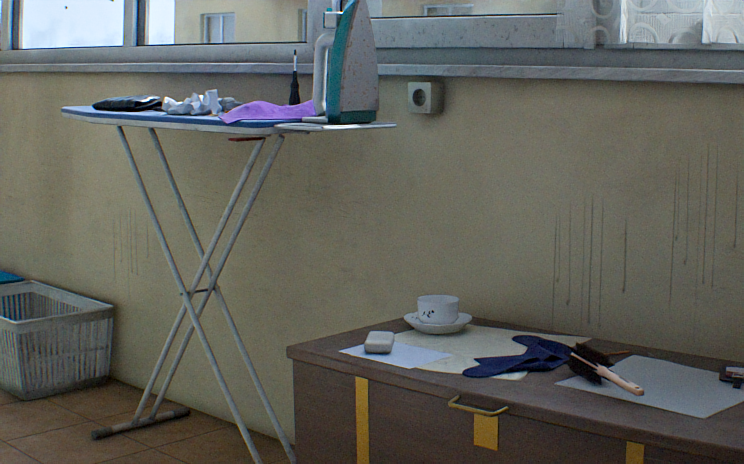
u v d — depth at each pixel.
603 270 2.202
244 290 2.856
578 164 2.225
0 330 2.977
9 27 3.684
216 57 2.953
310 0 2.724
